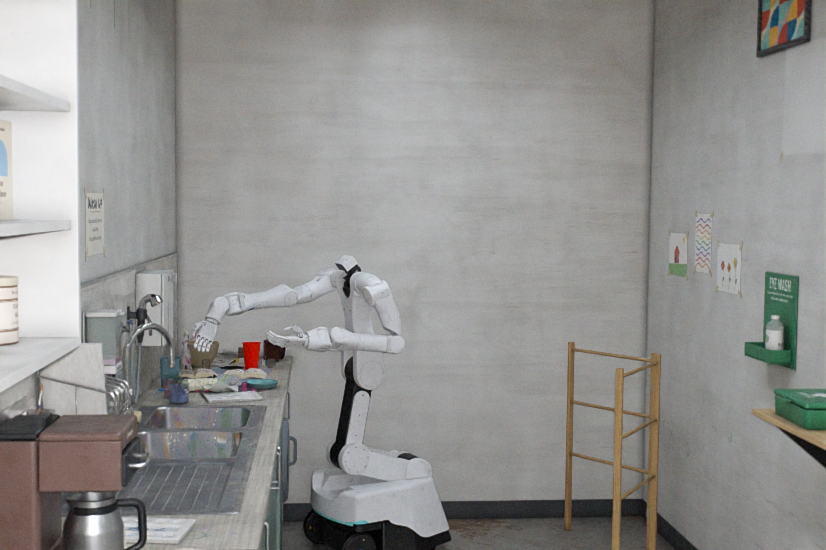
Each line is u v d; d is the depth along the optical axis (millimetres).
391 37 5795
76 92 2023
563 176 5924
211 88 5732
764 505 4412
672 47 5597
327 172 5813
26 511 2151
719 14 4938
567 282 5964
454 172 5871
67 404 2937
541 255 5942
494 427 5981
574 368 5999
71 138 2027
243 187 5780
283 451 5347
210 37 5715
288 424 5523
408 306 5897
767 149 4400
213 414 4370
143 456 2304
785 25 4215
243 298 5119
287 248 5821
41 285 2039
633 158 5951
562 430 6015
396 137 5832
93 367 2904
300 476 5906
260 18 5730
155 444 3885
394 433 5936
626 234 5975
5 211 1890
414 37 5806
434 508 5350
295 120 5780
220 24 5715
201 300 5799
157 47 5080
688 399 5328
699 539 5164
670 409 5600
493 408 5974
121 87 4169
